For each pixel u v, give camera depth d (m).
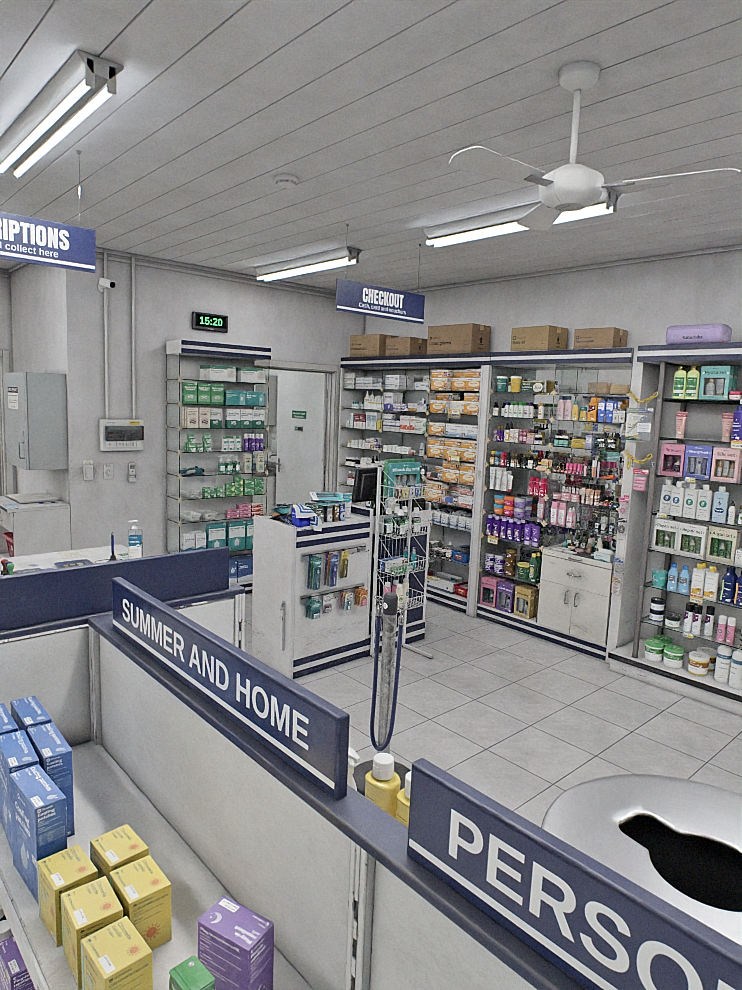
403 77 2.184
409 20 1.848
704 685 4.023
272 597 4.221
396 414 6.561
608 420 4.560
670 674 4.180
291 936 0.881
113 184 3.429
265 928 0.800
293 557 4.036
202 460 5.755
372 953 0.750
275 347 6.164
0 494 6.330
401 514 4.378
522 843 0.582
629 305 4.710
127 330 5.211
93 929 0.830
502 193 3.337
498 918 0.608
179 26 1.921
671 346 4.066
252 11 1.832
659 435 4.207
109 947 0.791
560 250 4.493
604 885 0.523
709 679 4.090
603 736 3.584
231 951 0.782
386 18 1.842
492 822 0.607
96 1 1.808
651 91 2.199
